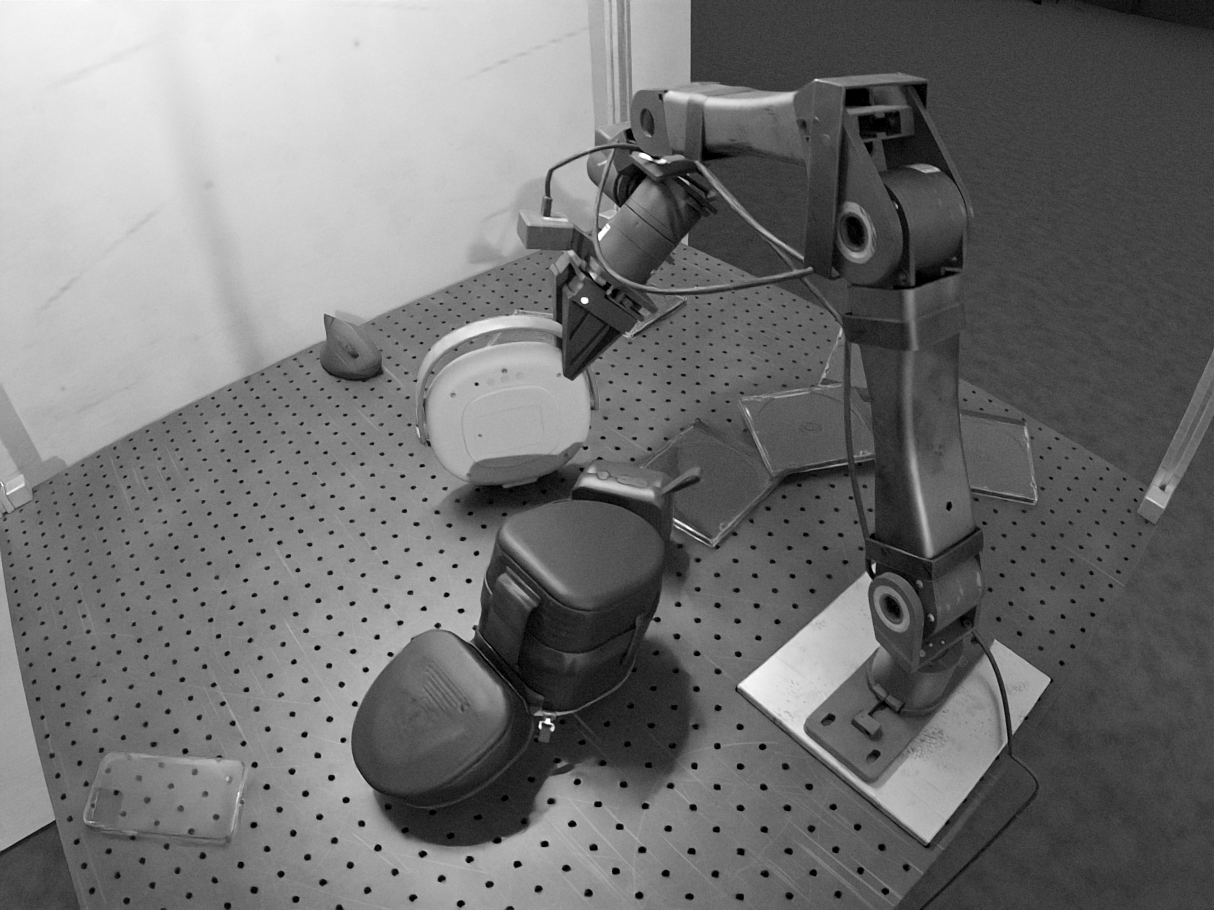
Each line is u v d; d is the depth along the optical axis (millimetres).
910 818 510
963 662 600
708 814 537
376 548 760
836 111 402
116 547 762
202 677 636
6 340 816
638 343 1018
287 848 516
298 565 740
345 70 958
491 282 1166
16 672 1025
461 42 1047
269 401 956
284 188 994
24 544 766
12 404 859
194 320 1000
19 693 1043
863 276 438
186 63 809
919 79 417
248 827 527
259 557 749
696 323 1057
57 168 764
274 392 971
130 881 482
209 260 972
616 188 696
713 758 573
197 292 983
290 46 888
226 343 1052
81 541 769
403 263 1188
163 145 846
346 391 964
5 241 760
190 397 1052
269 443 890
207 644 665
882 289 443
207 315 1010
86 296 871
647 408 911
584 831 531
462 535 766
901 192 410
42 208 775
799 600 688
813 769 560
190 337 1008
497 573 563
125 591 713
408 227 1161
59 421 920
